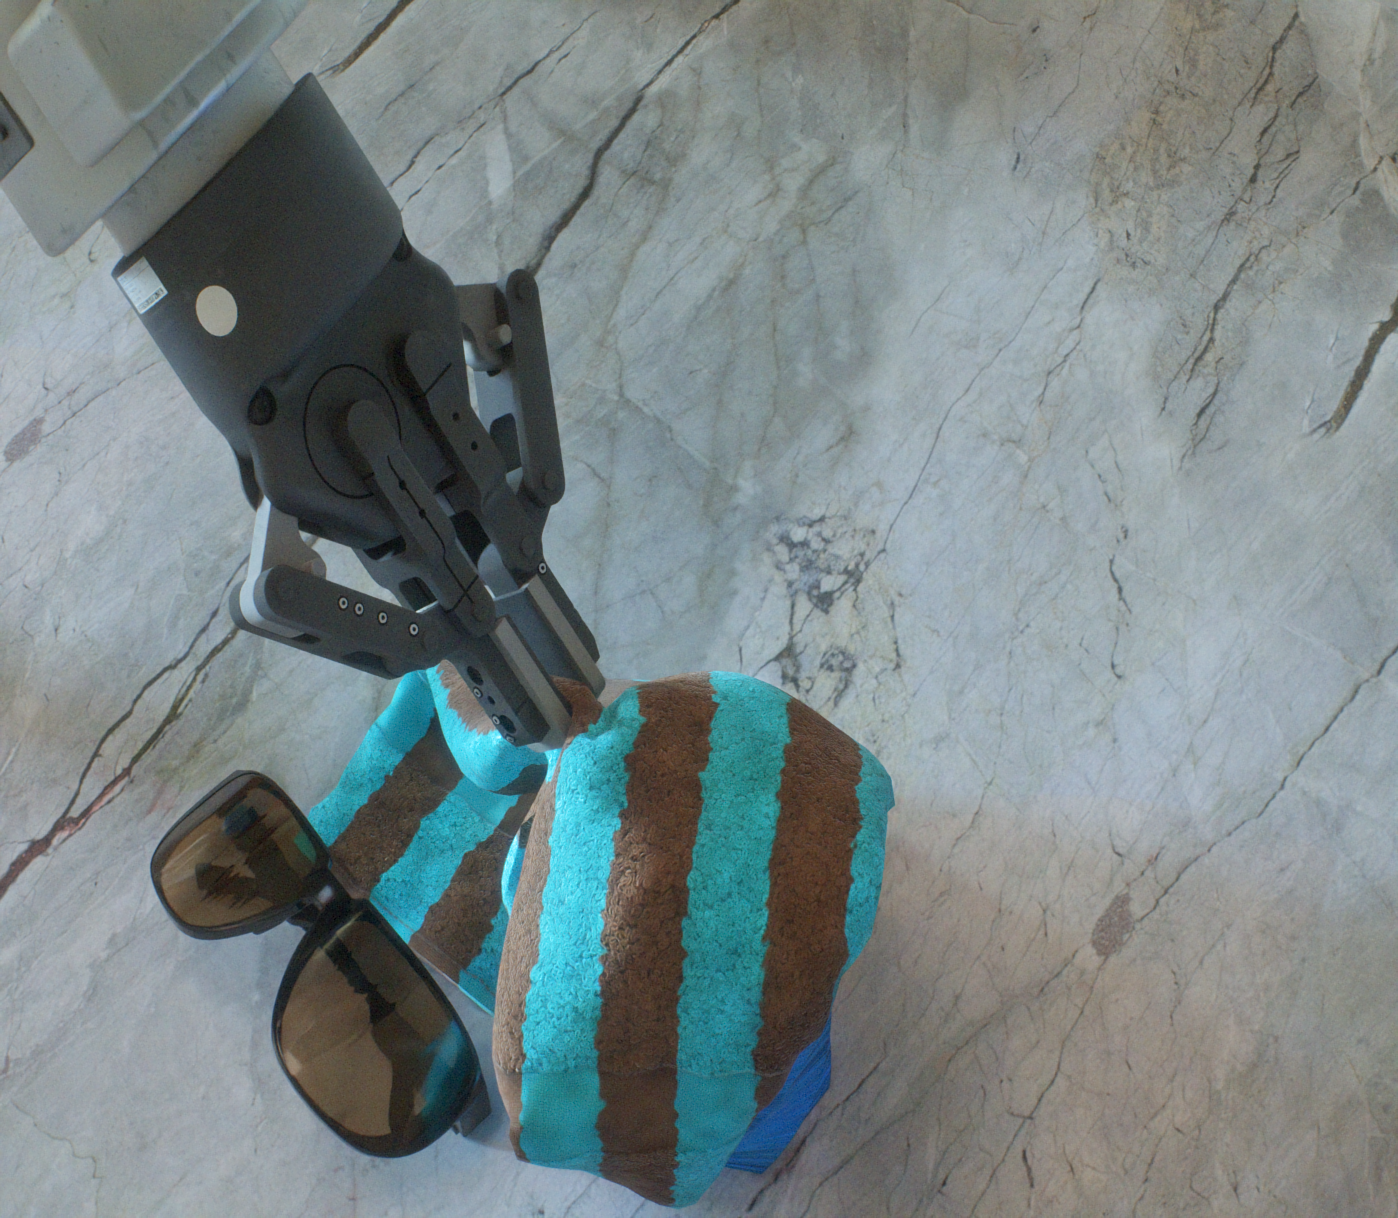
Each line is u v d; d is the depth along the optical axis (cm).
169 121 56.1
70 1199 72.3
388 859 78.3
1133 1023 74.4
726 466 88.8
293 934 77.8
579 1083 63.2
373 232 60.3
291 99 59.2
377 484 61.7
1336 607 83.7
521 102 101.6
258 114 59.0
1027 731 81.2
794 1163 72.2
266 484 60.6
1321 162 97.5
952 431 89.4
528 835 68.4
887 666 83.1
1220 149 98.1
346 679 83.8
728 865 62.5
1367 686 81.6
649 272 95.1
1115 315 92.6
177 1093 74.4
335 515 61.6
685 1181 66.2
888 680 82.8
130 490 89.6
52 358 94.0
